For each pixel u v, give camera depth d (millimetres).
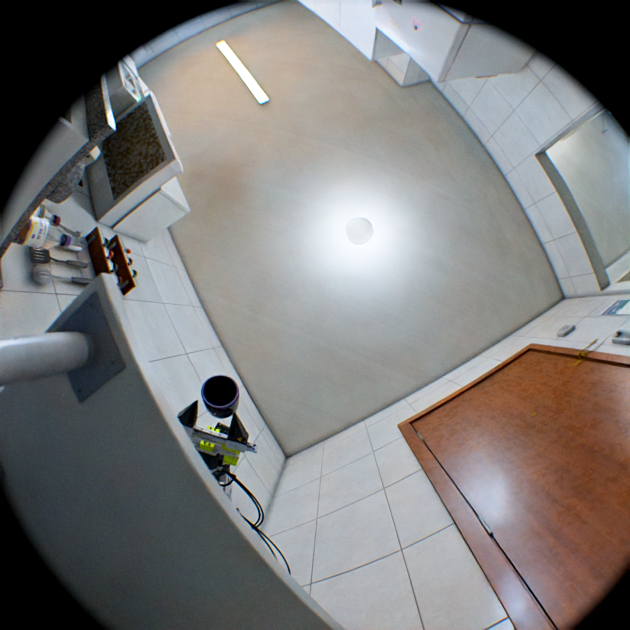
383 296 2118
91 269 990
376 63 1932
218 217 2062
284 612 304
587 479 613
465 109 1870
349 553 906
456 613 492
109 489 290
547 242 2000
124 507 291
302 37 1889
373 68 1939
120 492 290
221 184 2038
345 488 1375
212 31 1847
